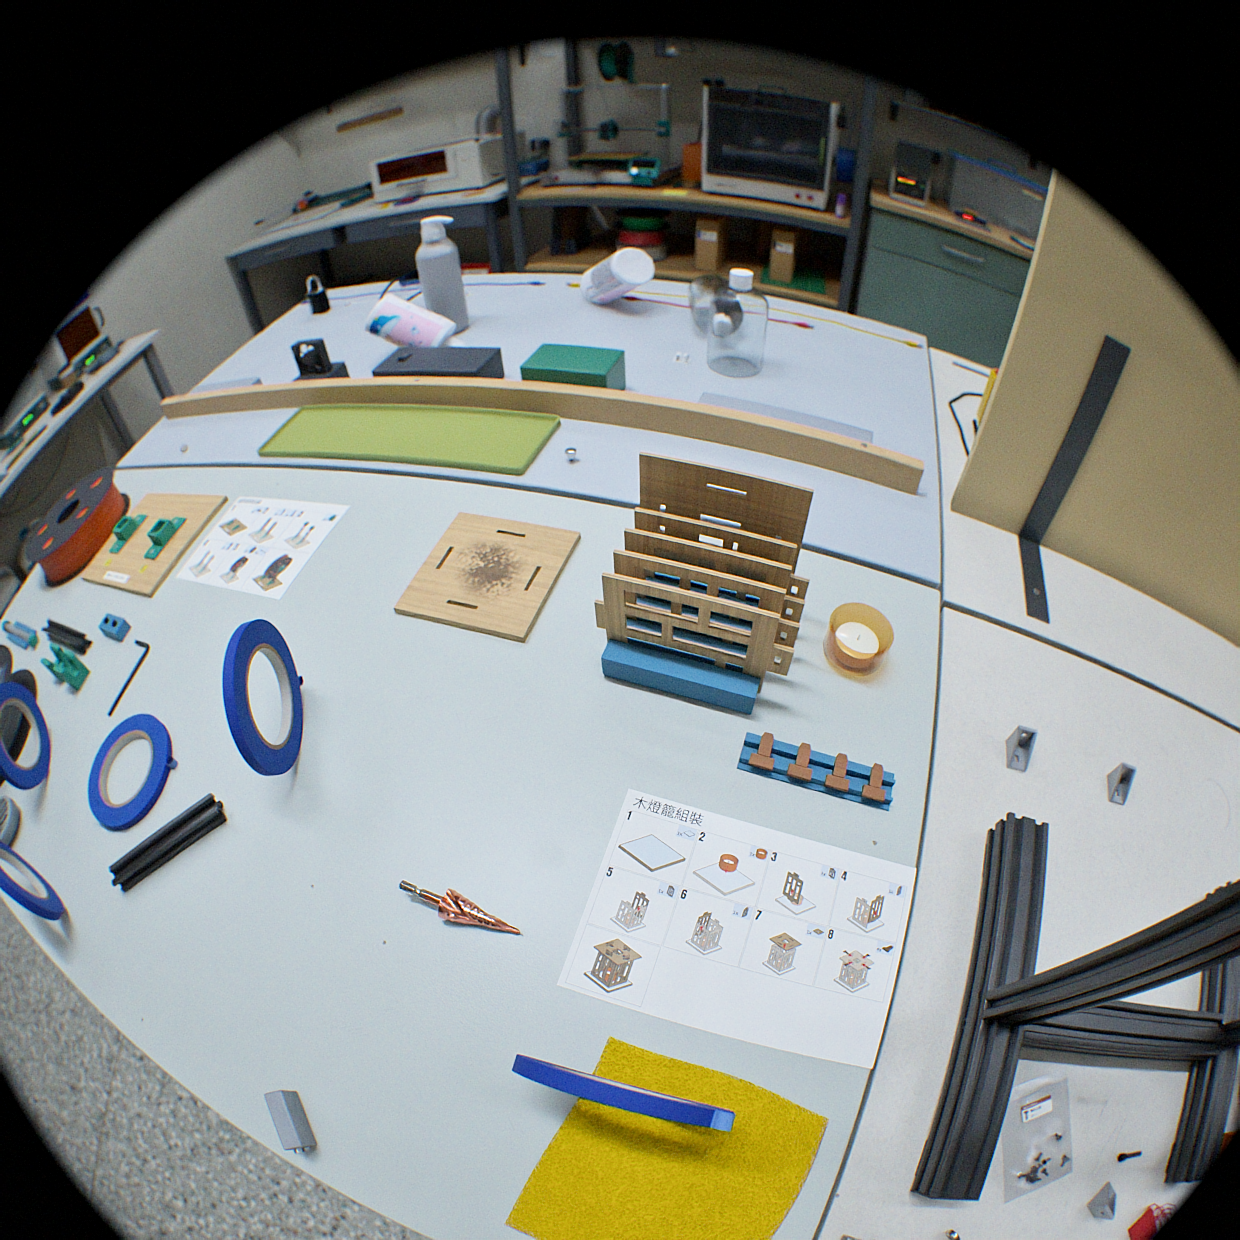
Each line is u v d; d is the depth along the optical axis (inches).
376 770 19.24
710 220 62.78
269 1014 15.51
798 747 19.32
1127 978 9.32
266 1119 13.93
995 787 19.47
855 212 52.37
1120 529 21.97
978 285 54.95
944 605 23.56
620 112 60.19
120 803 18.23
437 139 67.34
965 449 28.23
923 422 28.19
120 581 23.97
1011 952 15.22
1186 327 12.22
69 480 62.82
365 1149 13.81
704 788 18.84
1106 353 15.48
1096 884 17.62
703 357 30.68
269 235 69.55
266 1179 36.12
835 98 48.92
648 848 17.99
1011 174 43.25
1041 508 23.30
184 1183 34.48
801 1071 14.97
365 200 71.89
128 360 48.95
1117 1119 13.57
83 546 24.80
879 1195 13.65
